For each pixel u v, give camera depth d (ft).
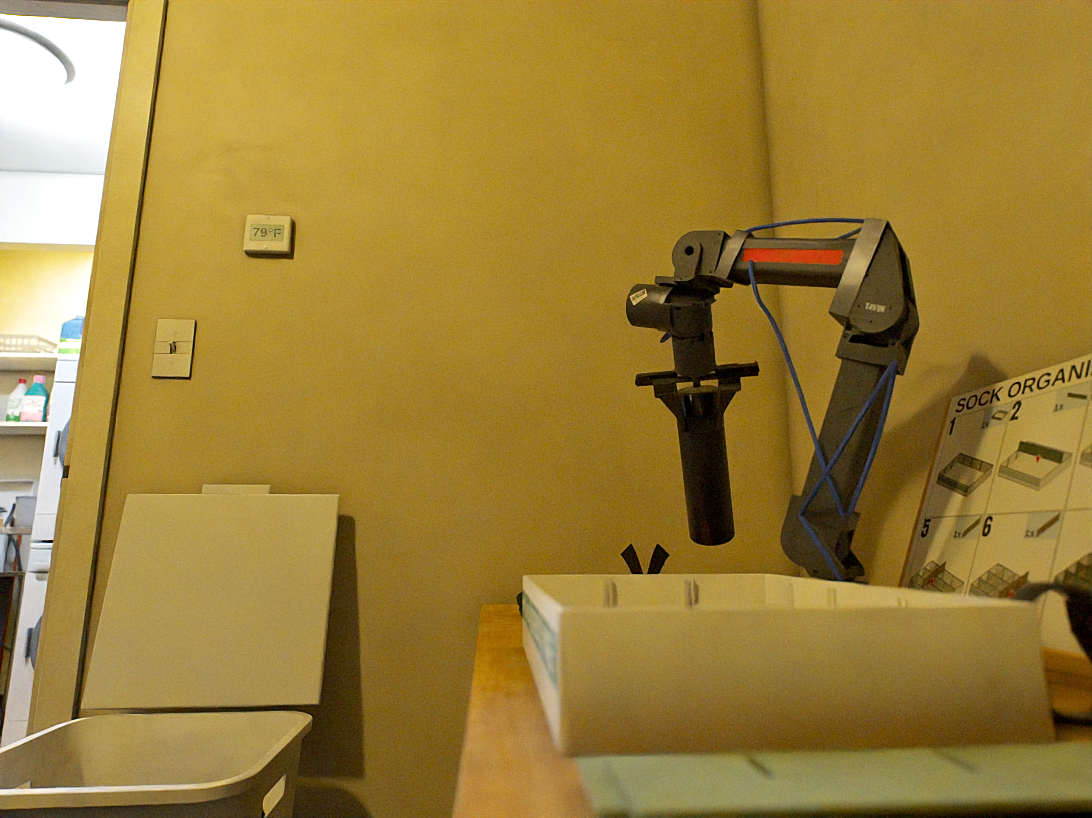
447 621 4.102
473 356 4.445
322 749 3.905
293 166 4.605
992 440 2.439
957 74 2.926
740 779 0.900
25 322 12.479
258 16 4.809
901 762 0.969
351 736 3.931
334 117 4.702
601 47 4.993
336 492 4.199
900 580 2.638
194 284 4.385
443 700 4.011
